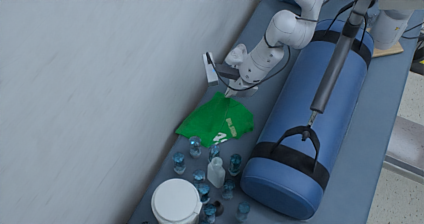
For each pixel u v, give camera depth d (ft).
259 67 3.214
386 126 3.969
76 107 2.228
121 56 2.478
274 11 4.799
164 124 3.813
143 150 3.552
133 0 2.341
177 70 3.544
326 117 3.394
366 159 3.778
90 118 2.426
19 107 1.784
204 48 4.036
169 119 3.896
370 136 3.908
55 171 2.292
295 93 3.555
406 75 4.316
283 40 2.974
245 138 3.888
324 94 2.655
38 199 2.242
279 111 3.506
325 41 3.854
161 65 3.148
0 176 1.853
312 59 3.757
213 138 3.814
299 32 2.922
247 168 3.282
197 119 3.941
